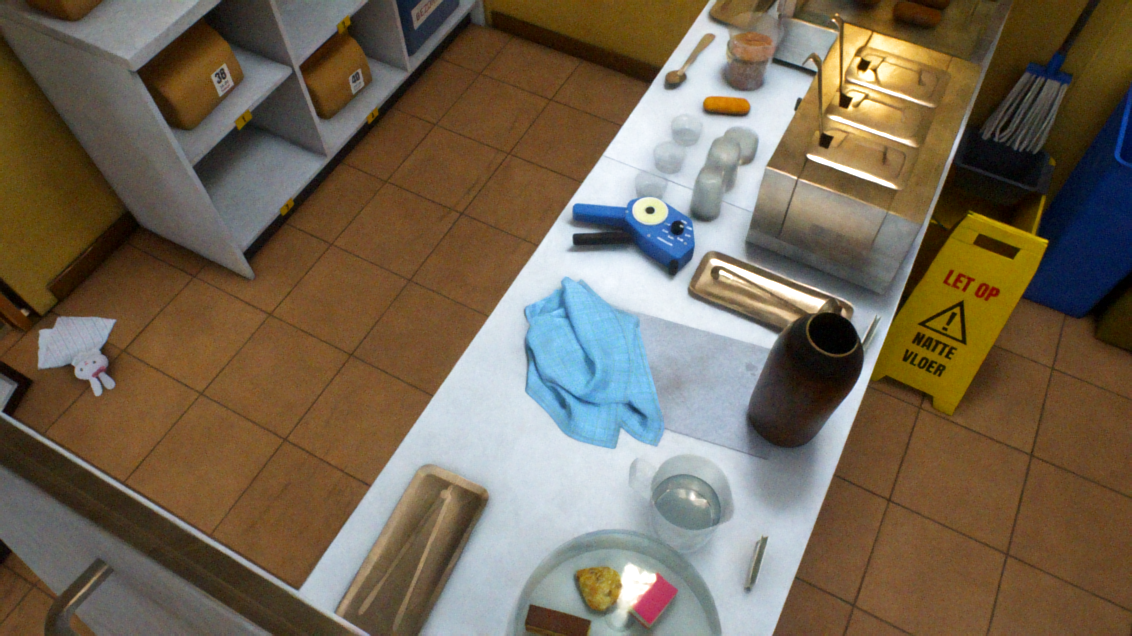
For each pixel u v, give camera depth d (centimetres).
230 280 262.5
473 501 128.1
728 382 139.2
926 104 144.9
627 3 289.0
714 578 121.6
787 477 130.1
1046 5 221.4
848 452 228.6
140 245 270.5
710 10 191.8
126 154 231.4
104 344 249.7
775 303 147.9
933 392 232.6
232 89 237.7
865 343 140.1
